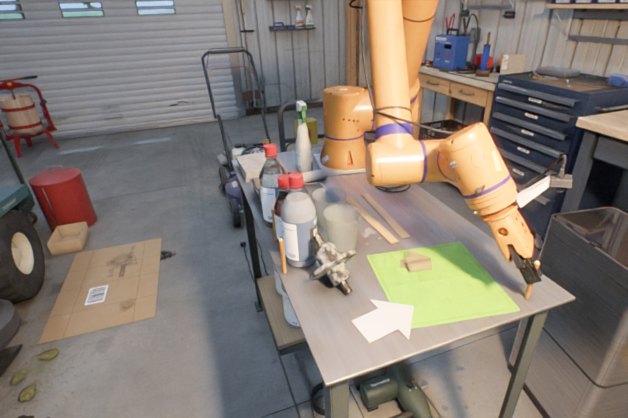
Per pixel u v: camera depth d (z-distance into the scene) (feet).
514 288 2.912
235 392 5.147
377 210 4.015
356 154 4.907
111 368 5.534
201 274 7.414
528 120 7.250
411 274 3.084
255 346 5.829
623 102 6.406
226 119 17.151
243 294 6.877
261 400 5.035
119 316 6.441
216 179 11.411
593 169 6.919
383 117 2.882
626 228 3.972
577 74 7.433
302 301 2.841
